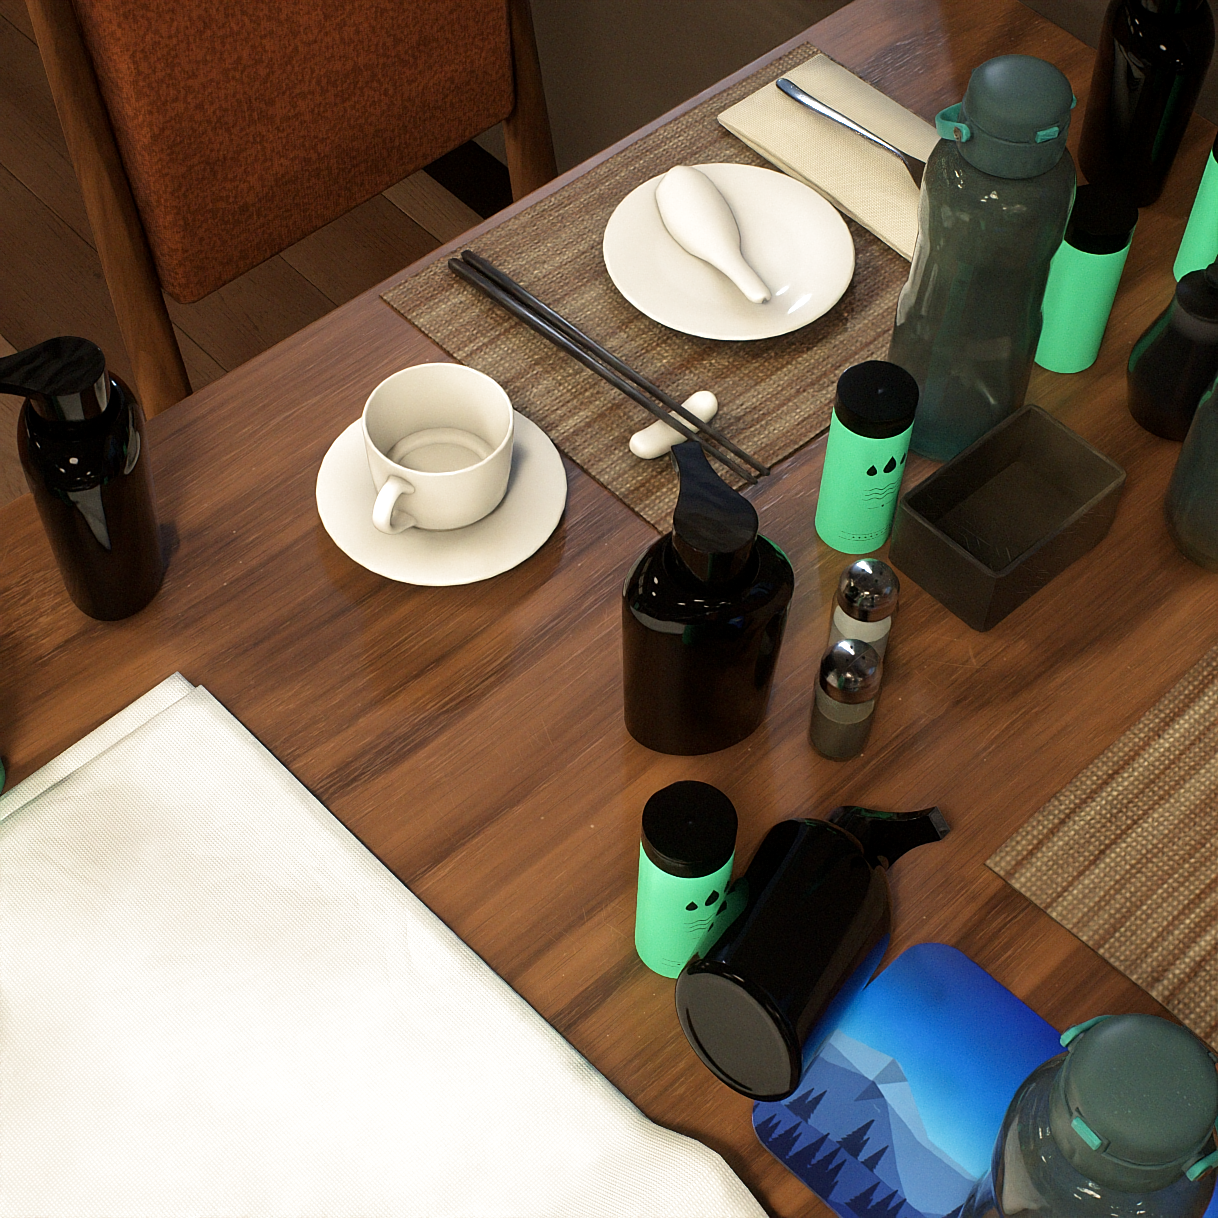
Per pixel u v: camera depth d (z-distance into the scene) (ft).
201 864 3.568
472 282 4.395
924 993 3.476
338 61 5.094
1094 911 3.579
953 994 3.476
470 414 4.047
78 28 4.671
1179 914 3.580
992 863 3.630
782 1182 3.290
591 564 4.001
